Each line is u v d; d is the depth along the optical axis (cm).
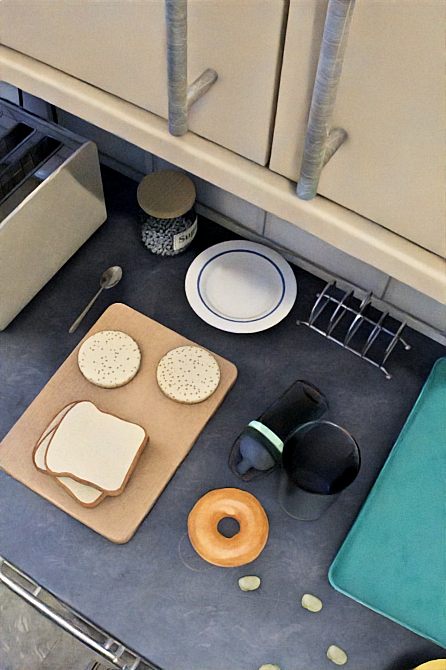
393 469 97.7
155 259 114.2
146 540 91.5
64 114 119.6
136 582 88.7
